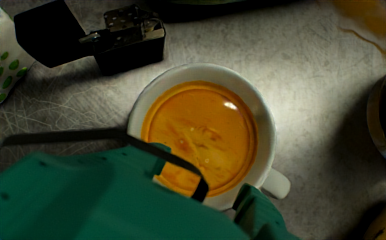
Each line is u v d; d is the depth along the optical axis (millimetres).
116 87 188
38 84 184
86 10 194
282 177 139
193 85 154
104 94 187
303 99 198
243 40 201
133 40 154
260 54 200
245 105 152
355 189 193
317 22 208
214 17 201
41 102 183
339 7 213
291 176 190
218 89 155
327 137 196
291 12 207
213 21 201
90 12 194
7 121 179
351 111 200
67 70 187
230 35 200
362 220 190
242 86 145
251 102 147
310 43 205
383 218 170
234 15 203
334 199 190
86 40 148
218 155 151
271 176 139
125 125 185
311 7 210
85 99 185
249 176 143
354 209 190
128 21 155
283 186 138
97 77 188
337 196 191
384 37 213
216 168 150
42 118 181
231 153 152
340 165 194
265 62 200
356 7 214
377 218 176
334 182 192
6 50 147
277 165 190
